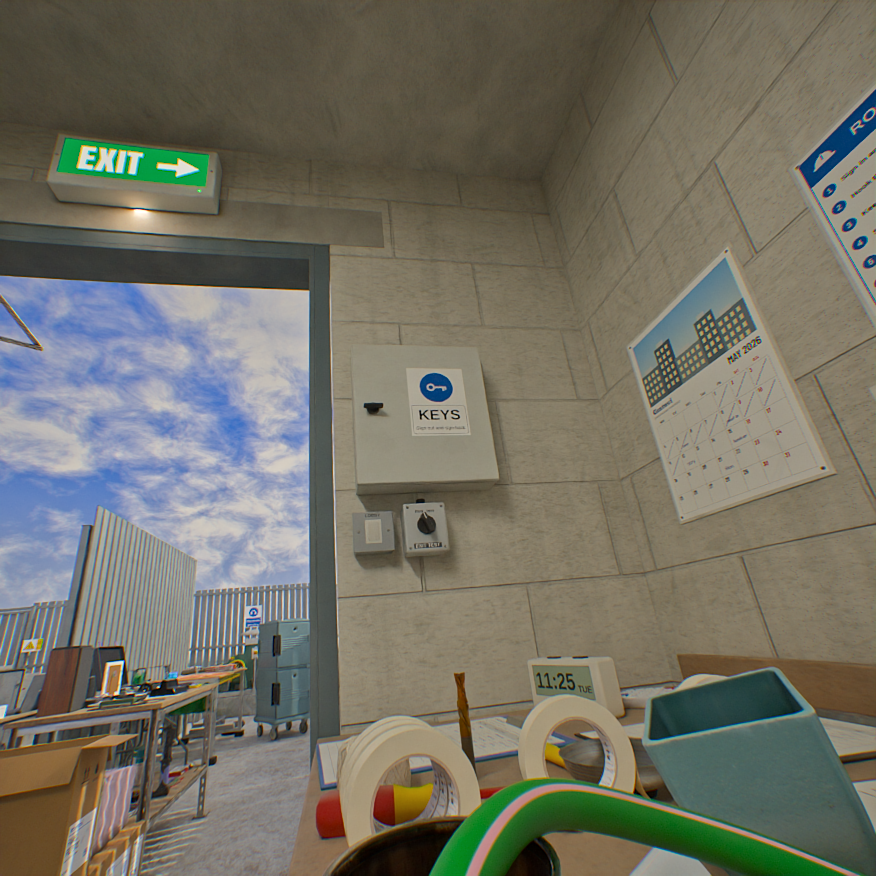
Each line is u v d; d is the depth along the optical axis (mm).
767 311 725
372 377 1012
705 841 190
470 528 999
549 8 1080
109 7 1017
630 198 1048
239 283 1284
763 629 745
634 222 1036
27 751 1764
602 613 976
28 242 1088
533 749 356
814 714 231
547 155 1410
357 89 1194
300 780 3688
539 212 1432
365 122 1271
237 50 1098
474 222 1365
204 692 3204
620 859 299
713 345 824
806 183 664
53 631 8284
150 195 1142
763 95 732
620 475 1110
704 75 843
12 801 1546
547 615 955
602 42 1147
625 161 1063
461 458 973
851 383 613
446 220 1349
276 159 1327
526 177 1474
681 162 896
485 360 1177
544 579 983
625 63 1060
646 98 992
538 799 156
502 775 479
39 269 1180
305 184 1308
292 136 1288
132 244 1133
